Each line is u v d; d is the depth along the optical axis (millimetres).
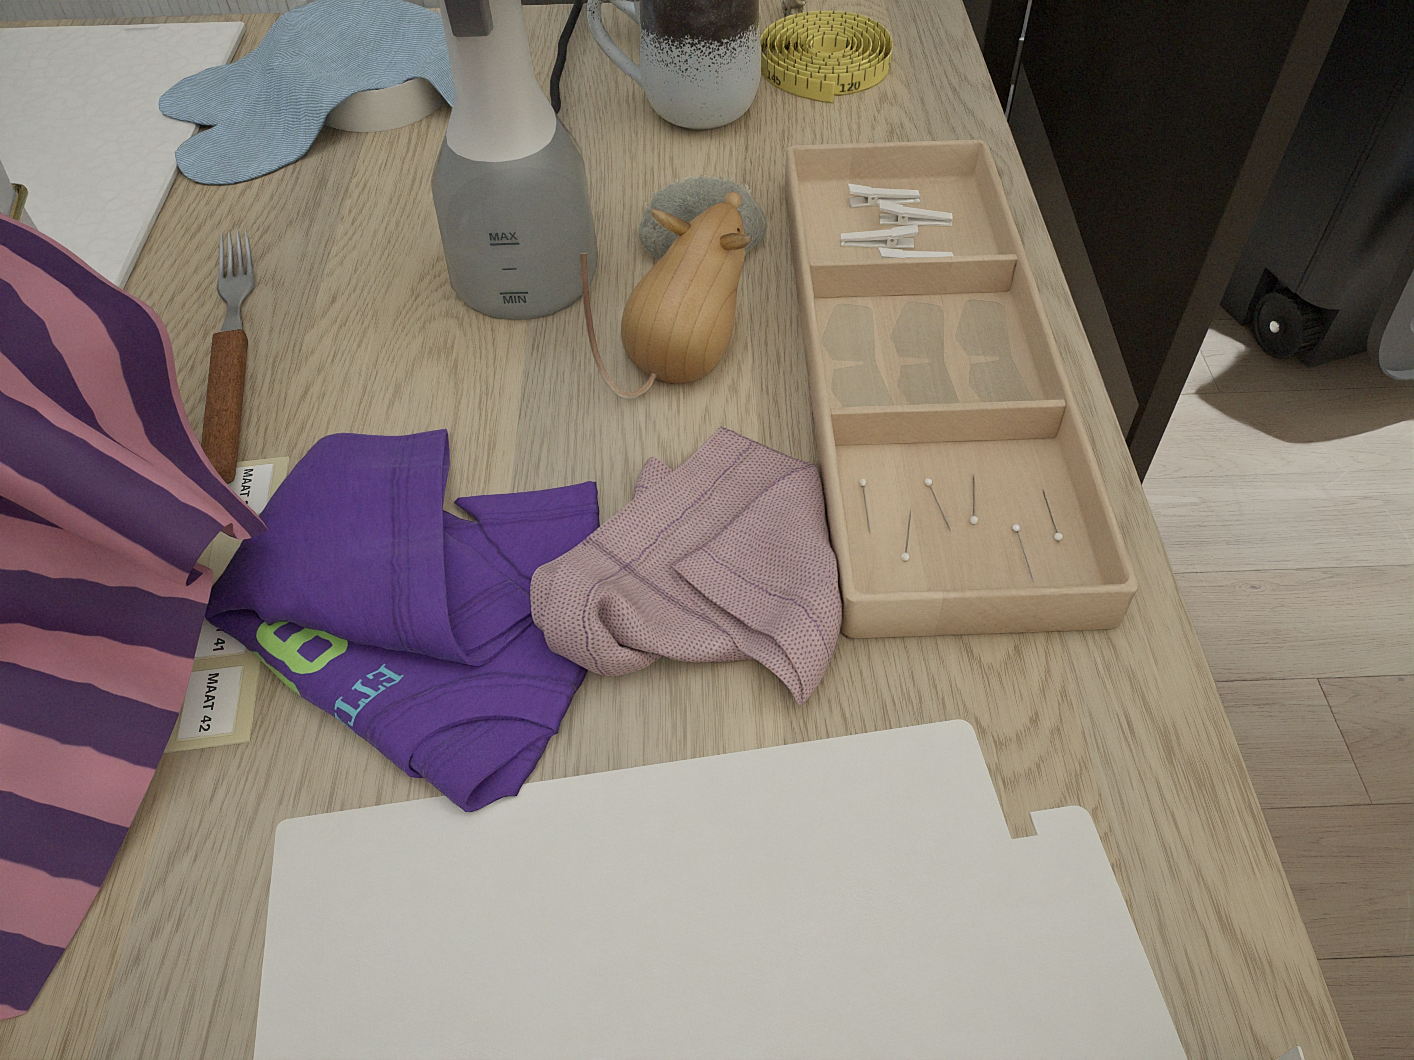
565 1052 399
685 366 596
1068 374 620
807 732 481
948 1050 398
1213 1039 400
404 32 818
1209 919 427
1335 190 1737
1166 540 1715
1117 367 1615
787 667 475
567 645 474
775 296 667
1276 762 1475
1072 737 478
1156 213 1468
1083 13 1758
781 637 479
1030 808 457
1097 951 419
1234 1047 398
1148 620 515
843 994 411
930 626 503
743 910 431
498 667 493
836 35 837
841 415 562
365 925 429
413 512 535
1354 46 1631
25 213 577
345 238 709
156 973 420
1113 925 425
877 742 476
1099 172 1689
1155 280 1473
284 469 581
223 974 420
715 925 427
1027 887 435
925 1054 397
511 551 534
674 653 486
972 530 543
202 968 421
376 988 414
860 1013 406
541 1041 402
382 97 770
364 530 527
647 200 730
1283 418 1877
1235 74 1238
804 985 413
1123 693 491
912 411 562
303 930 429
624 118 794
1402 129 1606
